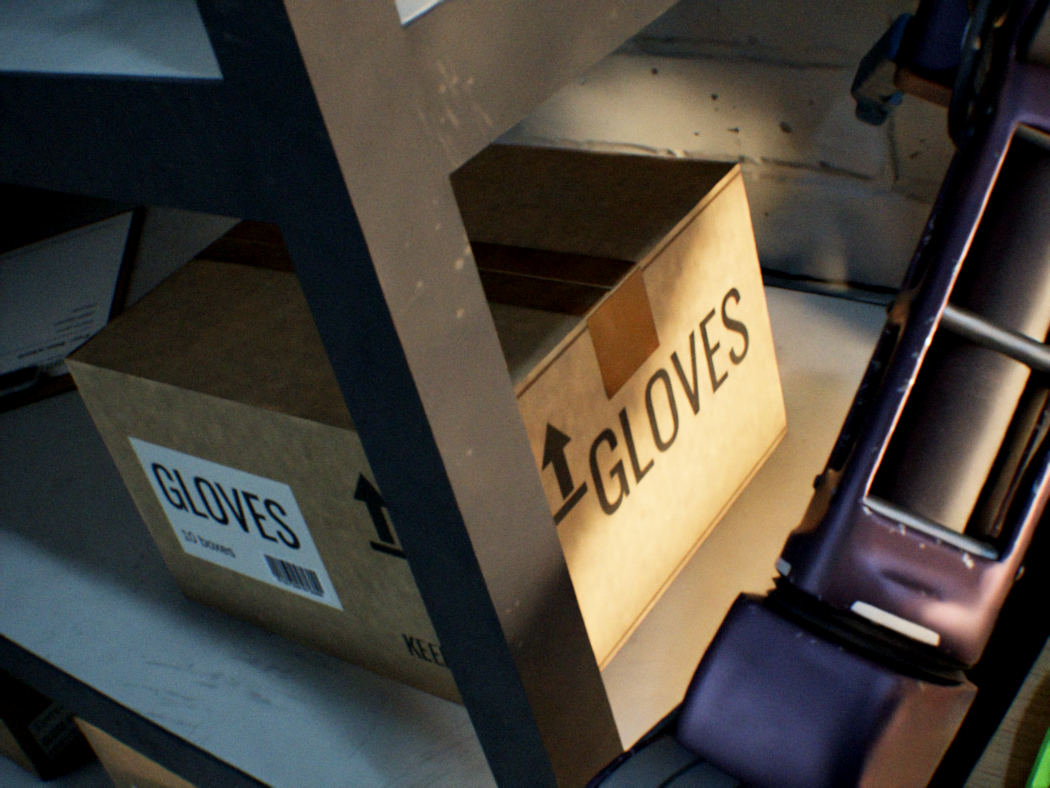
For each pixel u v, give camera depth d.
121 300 1.220
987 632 0.414
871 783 0.402
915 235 0.916
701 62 0.939
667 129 0.993
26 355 1.179
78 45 0.449
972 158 0.414
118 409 0.759
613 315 0.680
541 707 0.483
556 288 0.689
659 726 0.470
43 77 0.434
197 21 0.433
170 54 0.412
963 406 0.416
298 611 0.777
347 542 0.697
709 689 0.429
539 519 0.460
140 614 0.862
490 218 0.769
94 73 0.421
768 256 1.007
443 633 0.483
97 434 1.050
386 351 0.402
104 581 0.898
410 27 0.377
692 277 0.732
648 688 0.713
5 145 0.477
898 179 0.898
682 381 0.741
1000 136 0.406
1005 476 0.424
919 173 0.885
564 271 0.700
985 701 1.145
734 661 0.426
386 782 0.704
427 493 0.434
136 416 0.751
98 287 1.251
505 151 0.837
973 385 0.416
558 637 0.482
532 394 0.640
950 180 0.450
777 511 0.796
